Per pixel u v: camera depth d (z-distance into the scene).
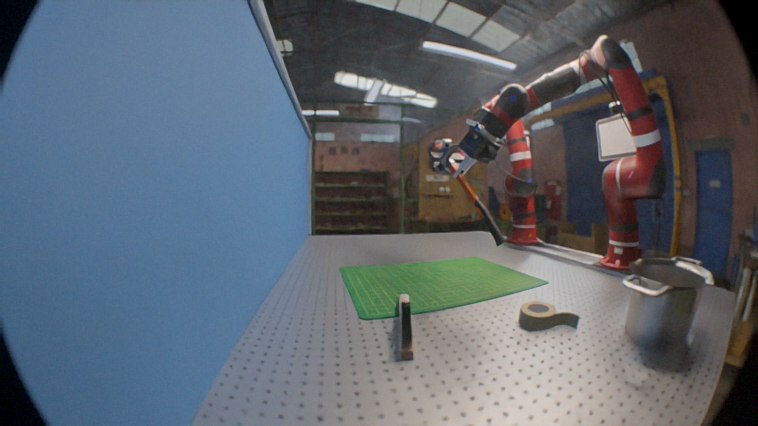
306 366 0.353
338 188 5.940
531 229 1.258
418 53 7.216
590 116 4.223
